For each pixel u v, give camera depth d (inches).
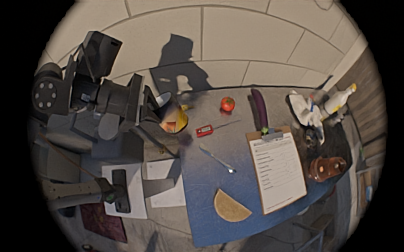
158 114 10.59
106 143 20.73
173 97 11.21
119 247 26.95
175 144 51.00
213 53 14.85
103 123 14.05
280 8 8.14
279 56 15.79
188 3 7.99
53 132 19.26
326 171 10.66
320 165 12.05
